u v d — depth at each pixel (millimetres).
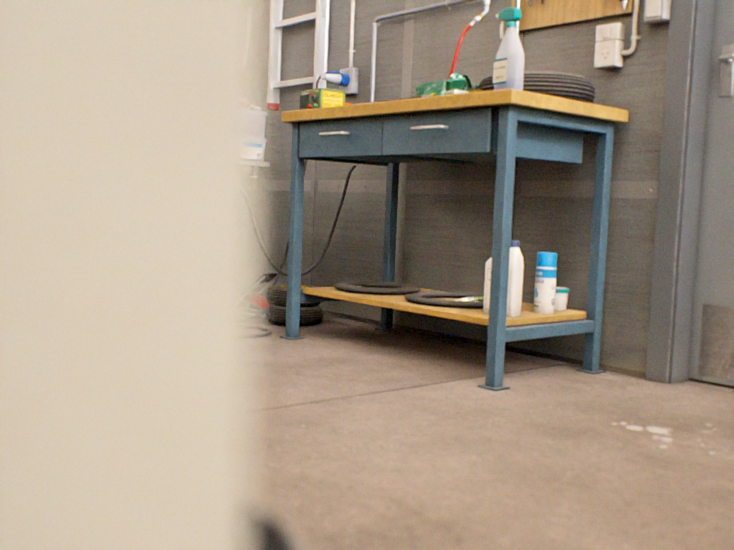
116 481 203
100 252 195
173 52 203
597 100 2894
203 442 218
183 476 215
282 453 1785
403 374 2683
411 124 2748
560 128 2708
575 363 2989
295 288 3282
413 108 2698
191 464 216
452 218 3421
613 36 2791
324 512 1453
